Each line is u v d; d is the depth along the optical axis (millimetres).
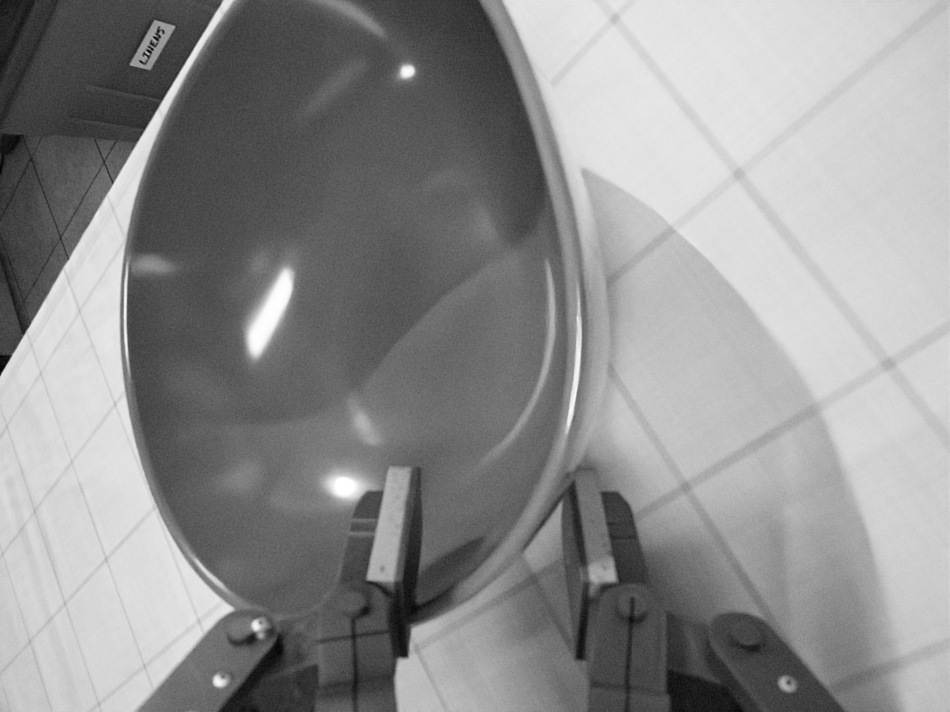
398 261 221
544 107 135
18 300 2253
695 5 177
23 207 2213
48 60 1293
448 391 211
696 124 178
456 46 185
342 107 211
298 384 239
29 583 403
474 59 184
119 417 340
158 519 323
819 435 164
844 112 158
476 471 199
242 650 121
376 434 226
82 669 370
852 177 158
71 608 375
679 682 124
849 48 157
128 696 344
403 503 155
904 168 152
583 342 131
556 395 183
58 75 1330
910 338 153
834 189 160
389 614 134
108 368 344
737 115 172
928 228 150
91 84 1390
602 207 193
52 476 382
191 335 232
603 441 195
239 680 116
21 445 403
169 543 319
